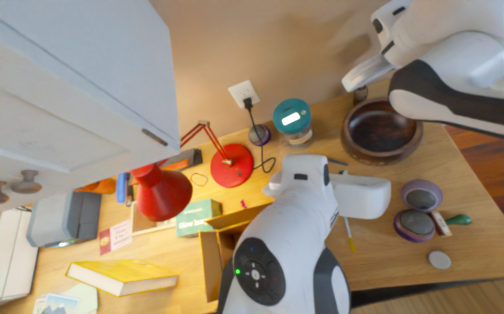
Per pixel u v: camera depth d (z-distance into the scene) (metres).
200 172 0.985
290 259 0.276
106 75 0.316
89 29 0.316
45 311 0.986
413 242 0.662
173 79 0.497
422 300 0.771
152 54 0.447
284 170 0.401
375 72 0.575
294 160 0.391
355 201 0.407
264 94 0.819
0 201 0.409
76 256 1.046
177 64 0.651
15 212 1.077
